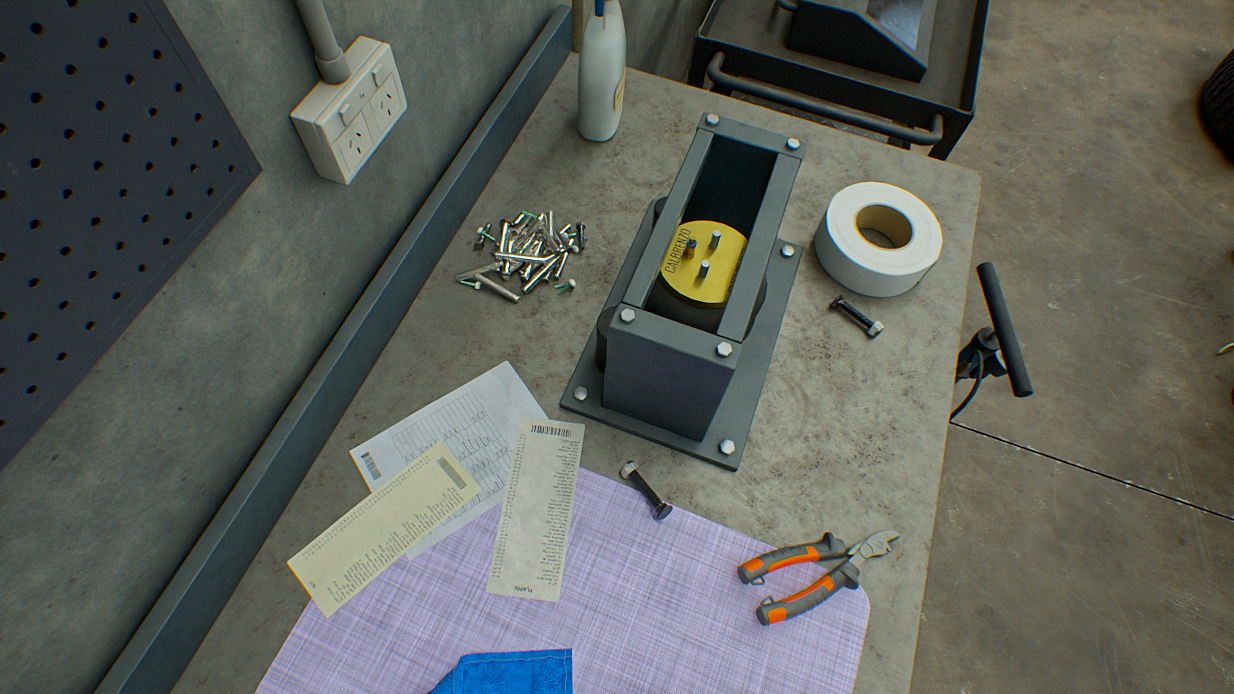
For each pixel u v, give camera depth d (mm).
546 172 969
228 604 672
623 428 774
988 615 1556
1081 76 2508
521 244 879
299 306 676
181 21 444
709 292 714
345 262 730
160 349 521
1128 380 1879
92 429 485
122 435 513
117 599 568
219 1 466
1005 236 2114
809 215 951
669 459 768
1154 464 1758
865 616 691
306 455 725
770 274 884
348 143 608
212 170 485
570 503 736
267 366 659
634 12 1497
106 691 563
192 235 488
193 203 479
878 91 1156
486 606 681
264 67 525
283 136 571
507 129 953
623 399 743
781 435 788
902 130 1101
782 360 836
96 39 376
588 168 976
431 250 851
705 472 762
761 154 745
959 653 1513
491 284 855
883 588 708
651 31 1710
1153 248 2117
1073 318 1973
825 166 999
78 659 550
